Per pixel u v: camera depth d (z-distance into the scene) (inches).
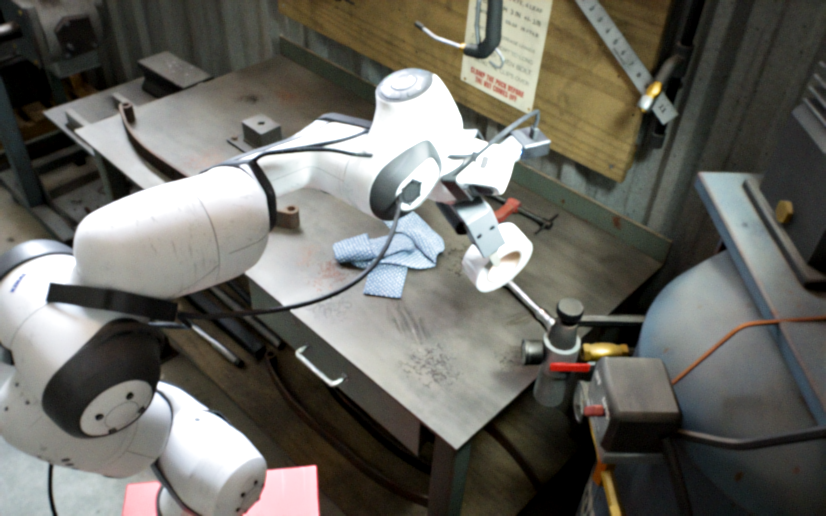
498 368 52.11
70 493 80.69
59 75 100.71
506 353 53.21
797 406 31.55
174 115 76.77
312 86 82.53
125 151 71.36
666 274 64.13
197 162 70.36
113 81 135.81
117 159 70.28
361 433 76.67
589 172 65.12
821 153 33.37
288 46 86.35
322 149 31.96
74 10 96.28
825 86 33.57
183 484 35.78
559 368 46.13
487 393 50.38
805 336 31.67
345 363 53.66
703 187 40.39
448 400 49.81
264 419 77.59
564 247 62.56
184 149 71.98
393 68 74.13
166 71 88.99
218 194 27.87
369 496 71.18
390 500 70.93
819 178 33.48
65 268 27.67
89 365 24.87
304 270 59.24
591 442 81.16
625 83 55.72
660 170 59.34
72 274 26.74
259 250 29.15
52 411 25.09
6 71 120.40
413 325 55.02
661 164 59.20
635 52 53.94
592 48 56.41
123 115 73.06
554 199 66.88
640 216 63.32
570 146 62.30
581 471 84.08
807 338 31.58
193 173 68.96
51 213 108.33
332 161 34.82
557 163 67.28
